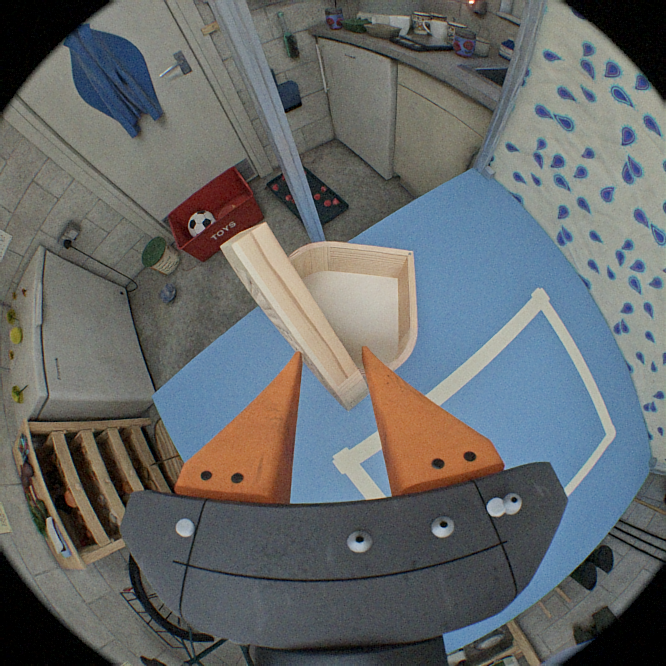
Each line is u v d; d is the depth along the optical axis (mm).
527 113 334
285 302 126
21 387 558
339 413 519
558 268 515
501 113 376
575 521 374
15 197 422
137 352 1341
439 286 544
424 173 1075
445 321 529
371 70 749
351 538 51
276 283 121
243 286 1418
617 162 215
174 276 1502
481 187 581
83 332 942
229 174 1363
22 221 550
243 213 1338
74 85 298
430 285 547
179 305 1453
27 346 585
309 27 688
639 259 284
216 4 57
